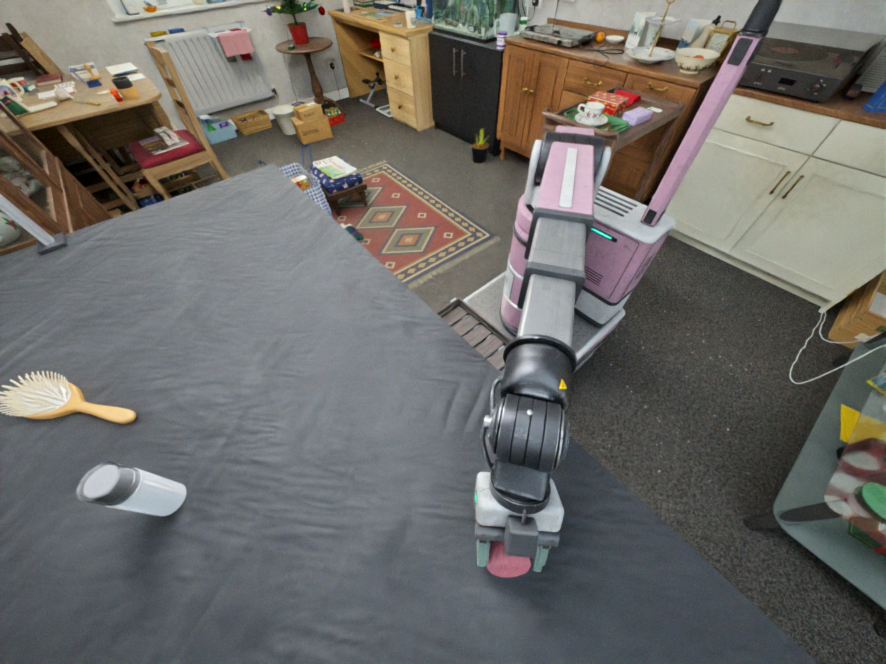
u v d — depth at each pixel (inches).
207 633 15.36
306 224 35.25
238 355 25.00
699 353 61.10
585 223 21.94
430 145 117.24
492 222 87.92
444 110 115.71
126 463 20.26
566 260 19.21
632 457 50.06
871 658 36.34
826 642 37.20
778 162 58.91
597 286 48.19
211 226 35.48
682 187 72.54
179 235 34.63
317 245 32.98
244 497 18.90
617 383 57.76
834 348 60.99
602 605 15.60
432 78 112.01
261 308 27.92
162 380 23.83
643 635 14.93
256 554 17.20
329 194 85.47
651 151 72.11
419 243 82.94
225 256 32.30
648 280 73.08
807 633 37.70
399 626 15.33
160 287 29.83
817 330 63.58
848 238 57.31
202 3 106.95
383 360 24.38
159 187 78.80
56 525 18.28
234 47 107.85
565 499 18.40
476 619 15.41
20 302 29.12
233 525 18.05
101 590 16.45
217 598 16.14
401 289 28.87
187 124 86.04
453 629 15.22
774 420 52.98
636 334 64.13
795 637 37.52
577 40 75.53
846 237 57.43
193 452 20.57
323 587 16.29
